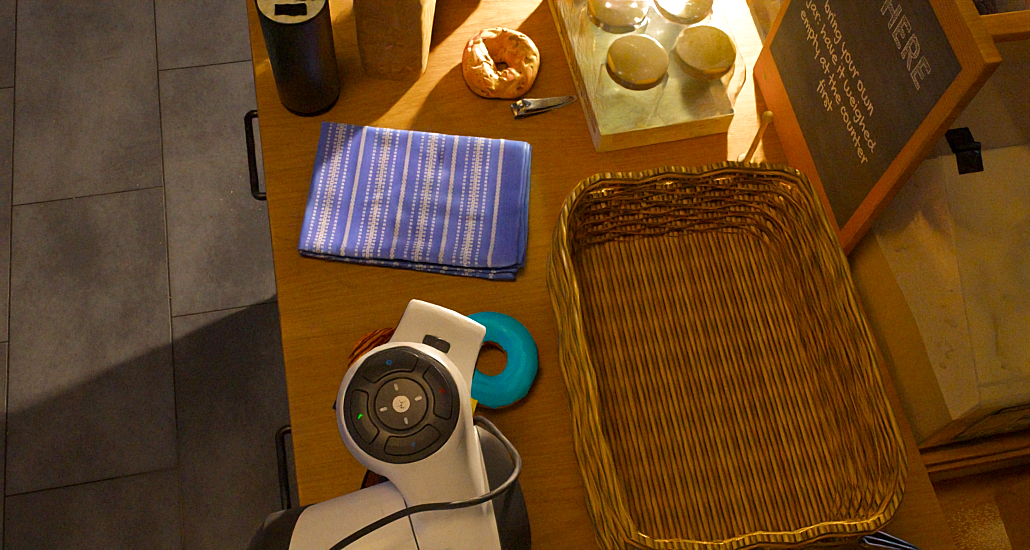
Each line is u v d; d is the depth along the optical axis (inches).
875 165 36.05
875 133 35.72
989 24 34.28
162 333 73.60
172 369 72.41
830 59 38.16
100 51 84.61
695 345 35.85
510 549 23.62
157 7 87.10
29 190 78.21
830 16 37.68
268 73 43.70
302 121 42.69
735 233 38.01
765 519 33.18
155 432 70.26
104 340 73.07
